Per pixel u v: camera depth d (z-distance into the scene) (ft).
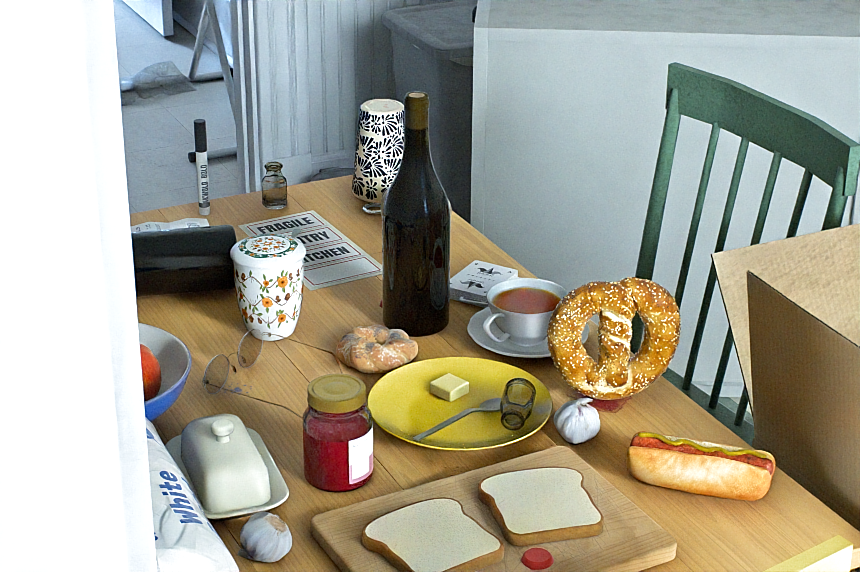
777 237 10.835
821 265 6.546
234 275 6.604
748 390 6.331
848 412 5.623
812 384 5.776
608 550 5.309
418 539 5.283
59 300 3.283
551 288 6.717
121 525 3.554
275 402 6.255
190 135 15.649
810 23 10.417
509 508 5.443
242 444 5.661
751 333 6.061
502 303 6.618
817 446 5.888
